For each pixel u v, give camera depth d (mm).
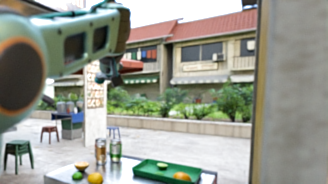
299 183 140
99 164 1084
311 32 132
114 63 464
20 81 164
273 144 147
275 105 145
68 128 5823
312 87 133
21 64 161
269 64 146
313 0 131
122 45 365
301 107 137
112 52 363
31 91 179
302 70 136
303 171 138
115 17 317
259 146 495
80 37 269
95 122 2614
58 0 1853
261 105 503
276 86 144
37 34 176
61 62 232
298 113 138
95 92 2584
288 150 142
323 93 131
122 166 1054
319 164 134
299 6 135
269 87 147
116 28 330
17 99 167
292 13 137
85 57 275
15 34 154
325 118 131
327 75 129
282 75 142
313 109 134
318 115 133
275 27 142
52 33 207
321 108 132
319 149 133
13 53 152
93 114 2574
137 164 993
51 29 206
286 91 141
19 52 156
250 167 905
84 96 2440
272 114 146
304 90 136
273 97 145
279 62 142
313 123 134
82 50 284
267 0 481
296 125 139
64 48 245
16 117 179
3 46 146
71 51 260
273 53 144
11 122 177
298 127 138
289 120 141
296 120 139
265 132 150
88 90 2471
